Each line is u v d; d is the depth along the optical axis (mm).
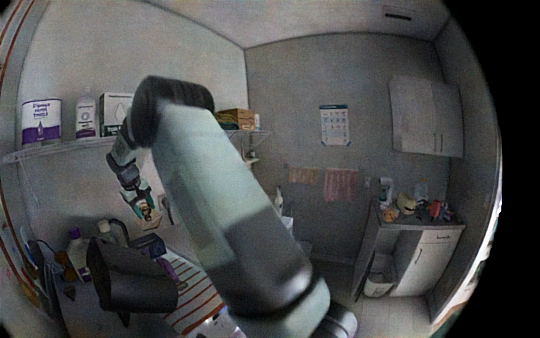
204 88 234
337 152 1622
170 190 181
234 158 190
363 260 1220
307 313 106
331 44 1365
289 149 1942
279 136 1984
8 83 206
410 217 871
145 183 539
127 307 307
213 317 491
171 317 435
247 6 1074
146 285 387
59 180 647
